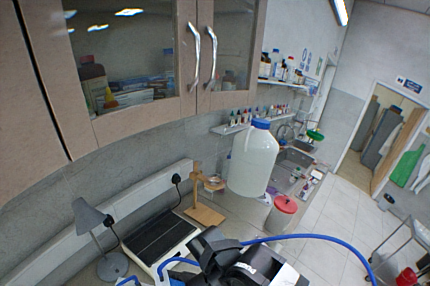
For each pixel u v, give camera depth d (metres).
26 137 0.186
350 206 2.457
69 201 0.600
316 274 1.775
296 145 1.966
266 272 0.249
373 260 1.631
